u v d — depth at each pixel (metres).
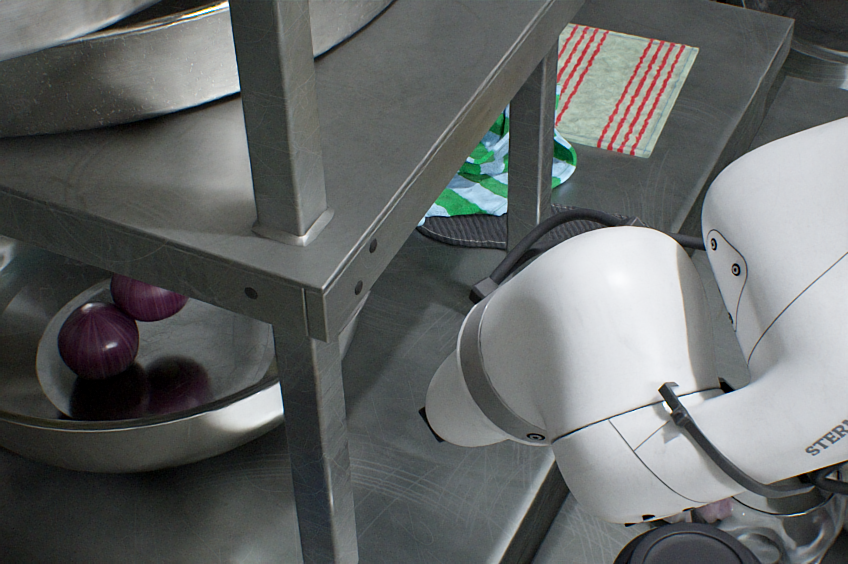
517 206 1.121
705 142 1.415
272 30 0.650
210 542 1.065
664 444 0.558
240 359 1.204
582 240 0.588
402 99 0.828
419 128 0.807
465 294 1.260
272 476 1.111
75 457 1.044
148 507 1.091
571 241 0.592
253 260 0.726
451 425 0.675
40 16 0.713
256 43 0.660
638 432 0.565
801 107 1.388
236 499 1.095
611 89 1.478
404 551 1.056
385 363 1.199
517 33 0.877
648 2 1.609
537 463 1.115
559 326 0.578
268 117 0.687
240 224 0.748
